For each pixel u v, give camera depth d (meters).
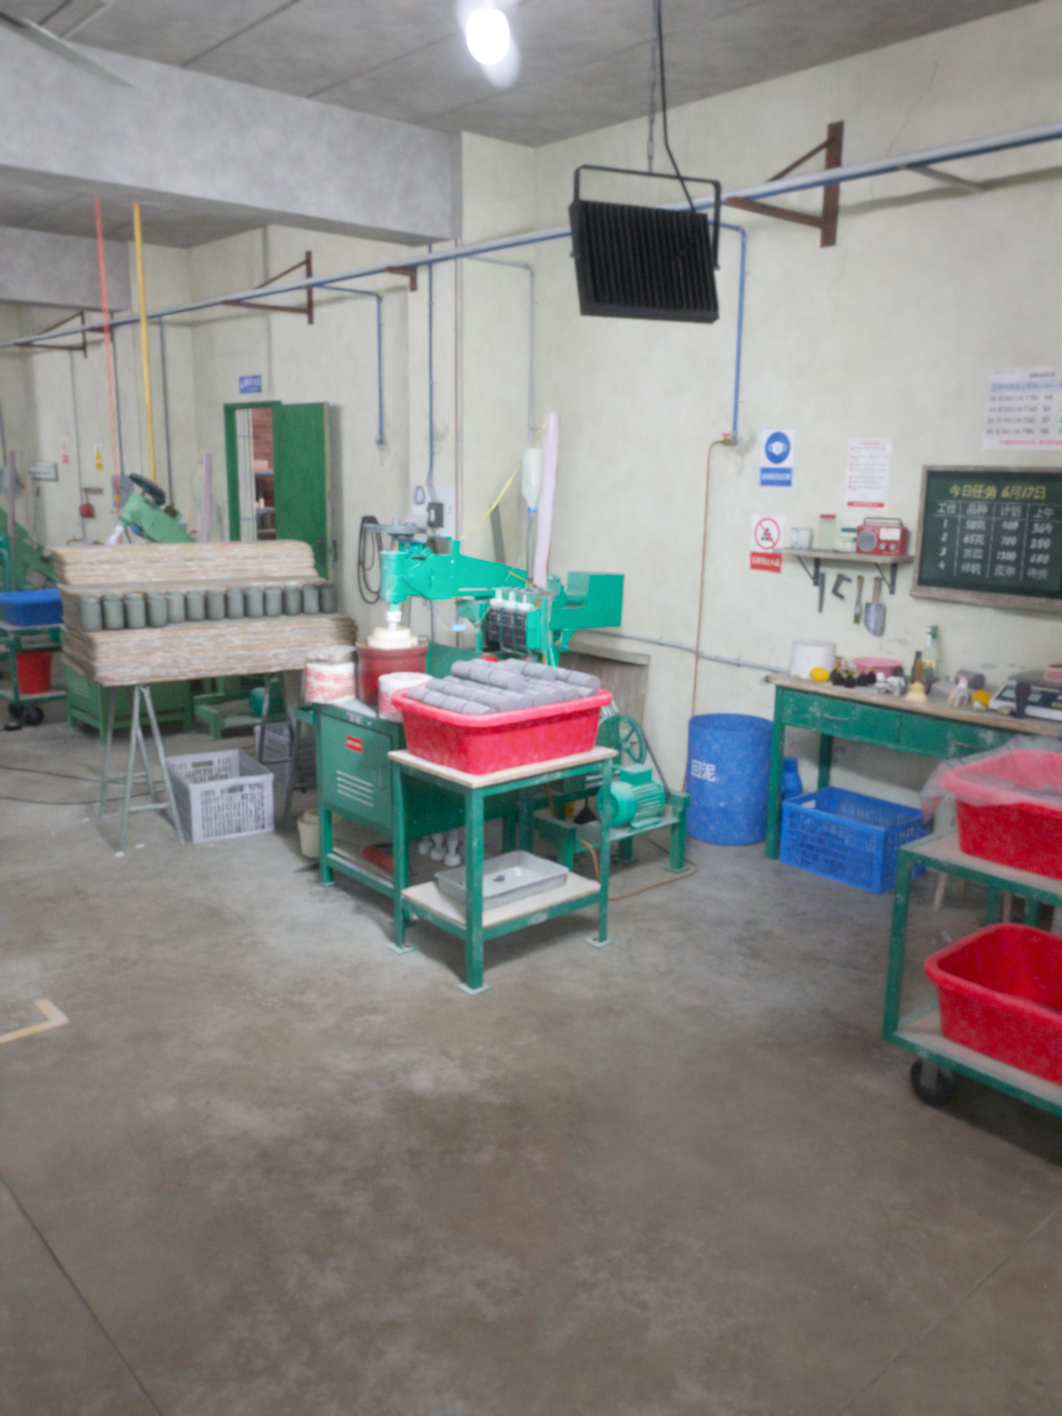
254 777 5.042
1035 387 4.165
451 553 4.312
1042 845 2.702
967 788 2.780
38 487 12.301
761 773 4.978
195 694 7.027
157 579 5.121
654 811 4.564
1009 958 3.231
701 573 5.206
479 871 3.546
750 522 5.219
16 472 12.272
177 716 6.869
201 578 5.221
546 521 4.293
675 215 2.135
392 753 3.777
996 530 4.336
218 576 5.260
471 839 3.512
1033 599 4.257
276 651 4.986
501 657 4.512
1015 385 4.219
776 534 5.119
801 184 4.100
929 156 3.719
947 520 4.480
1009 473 4.269
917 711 4.234
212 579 5.209
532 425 6.222
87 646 4.681
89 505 11.201
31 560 9.858
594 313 2.067
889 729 4.330
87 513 11.190
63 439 11.581
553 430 4.238
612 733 4.630
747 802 4.977
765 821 5.062
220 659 4.869
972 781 2.951
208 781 5.458
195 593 4.899
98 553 4.973
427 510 6.142
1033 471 4.192
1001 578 4.347
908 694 4.263
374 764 4.092
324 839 4.454
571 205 2.069
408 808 4.044
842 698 4.473
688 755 5.097
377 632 4.204
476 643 4.466
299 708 4.497
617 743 4.674
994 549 4.352
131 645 4.663
